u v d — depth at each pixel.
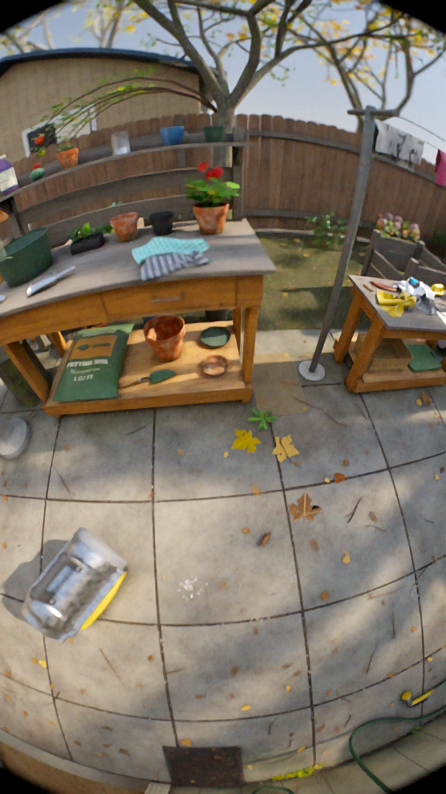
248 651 0.798
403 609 0.818
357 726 0.427
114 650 0.772
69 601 0.663
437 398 1.547
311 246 2.925
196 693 0.660
